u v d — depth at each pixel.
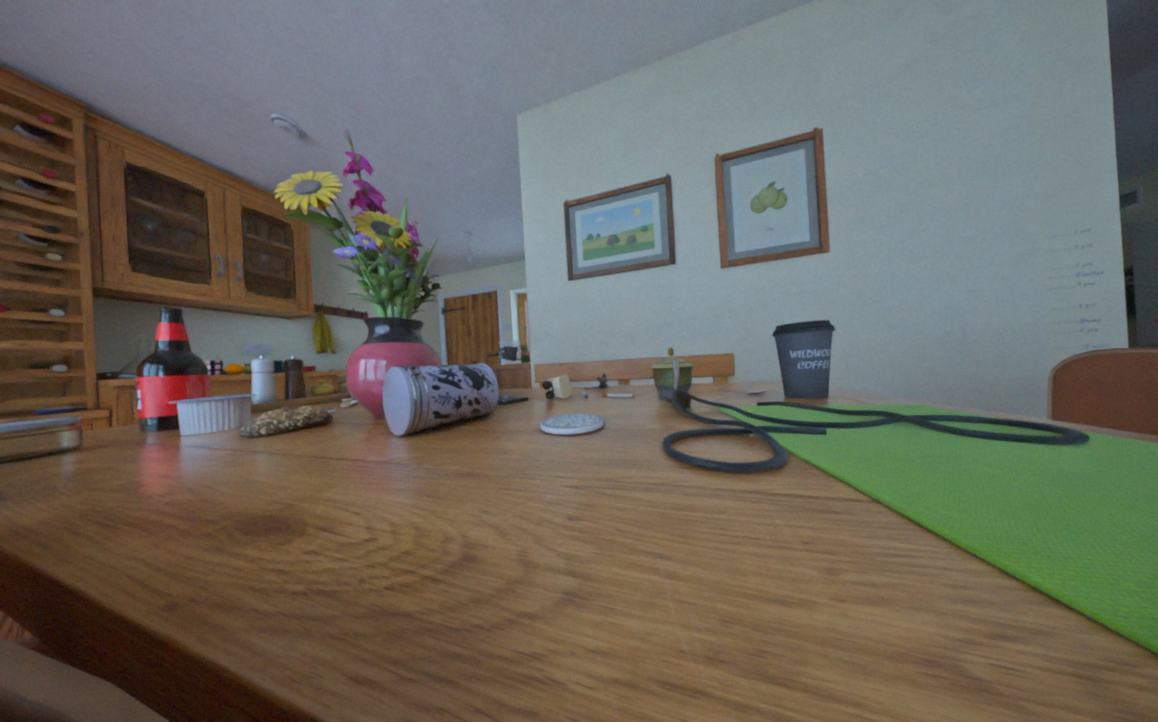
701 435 0.291
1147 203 2.431
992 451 0.202
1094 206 0.834
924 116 0.950
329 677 0.077
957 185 0.926
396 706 0.069
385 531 0.147
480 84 1.278
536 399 0.679
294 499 0.192
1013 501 0.139
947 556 0.108
